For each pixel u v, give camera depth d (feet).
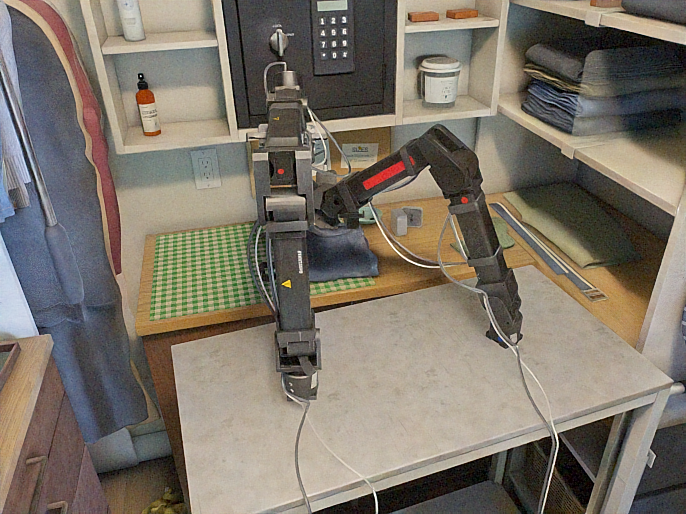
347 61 4.536
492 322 3.561
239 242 5.229
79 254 3.946
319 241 5.050
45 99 3.435
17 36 3.231
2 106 2.800
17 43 3.245
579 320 3.956
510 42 5.247
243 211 5.544
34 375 3.656
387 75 4.719
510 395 3.358
